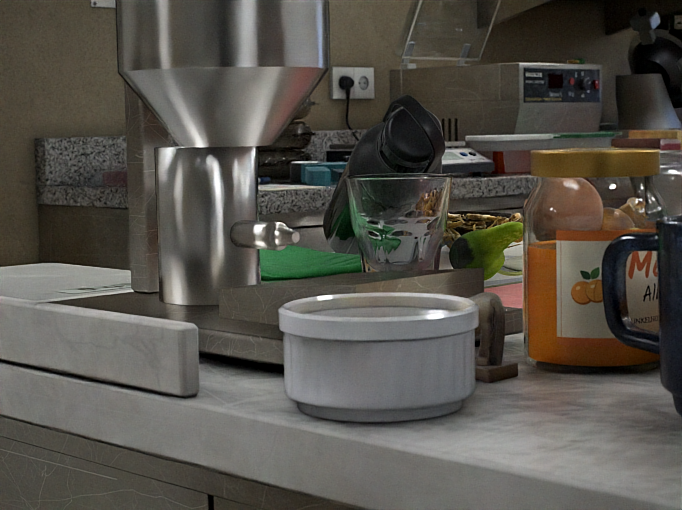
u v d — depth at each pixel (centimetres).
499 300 69.9
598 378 69.8
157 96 82.1
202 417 65.5
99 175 320.9
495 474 52.9
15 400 77.4
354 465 58.4
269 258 123.6
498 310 69.5
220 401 66.0
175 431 67.1
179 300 85.7
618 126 430.2
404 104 103.7
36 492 81.3
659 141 368.4
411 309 67.5
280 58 80.4
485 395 66.1
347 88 375.6
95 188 298.0
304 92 83.7
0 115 307.6
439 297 66.6
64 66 318.1
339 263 116.2
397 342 59.6
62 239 308.7
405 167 106.9
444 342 60.6
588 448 55.1
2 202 309.1
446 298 66.3
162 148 85.6
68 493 78.9
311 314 66.4
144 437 68.9
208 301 85.2
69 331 72.9
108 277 104.0
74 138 315.7
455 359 61.3
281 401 65.7
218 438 64.8
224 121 82.0
